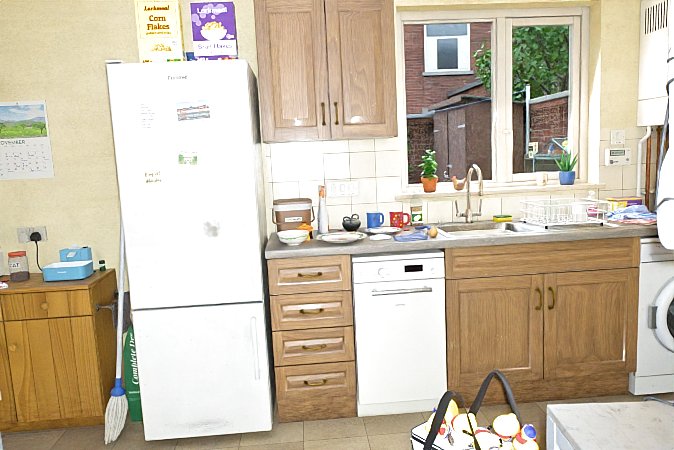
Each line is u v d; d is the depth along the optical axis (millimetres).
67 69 2871
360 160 3052
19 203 2944
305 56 2649
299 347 2577
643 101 3077
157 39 2381
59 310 2638
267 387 2510
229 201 2379
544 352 2678
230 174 2363
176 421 2496
